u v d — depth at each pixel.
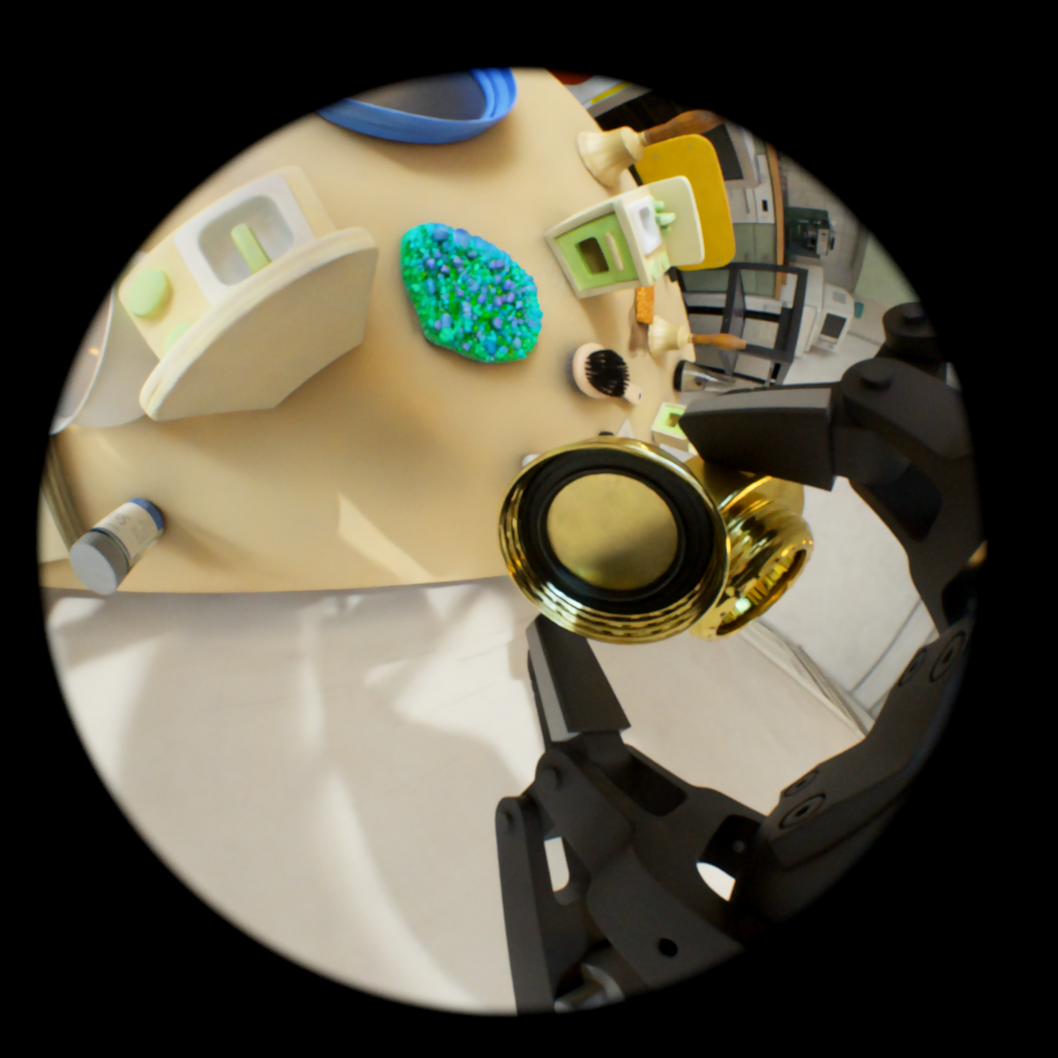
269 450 0.104
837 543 0.734
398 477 0.184
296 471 0.125
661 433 0.403
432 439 0.184
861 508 0.560
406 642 0.224
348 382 0.117
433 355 0.141
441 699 0.181
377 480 0.173
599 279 0.131
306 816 0.051
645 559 0.052
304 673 0.137
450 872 0.055
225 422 0.073
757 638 0.765
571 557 0.066
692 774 0.147
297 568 0.158
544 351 0.191
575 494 0.055
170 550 0.067
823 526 0.828
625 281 0.119
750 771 0.138
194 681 0.064
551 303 0.159
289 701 0.110
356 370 0.116
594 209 0.064
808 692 0.377
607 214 0.065
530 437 0.248
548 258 0.125
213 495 0.085
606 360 0.200
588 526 0.057
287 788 0.059
